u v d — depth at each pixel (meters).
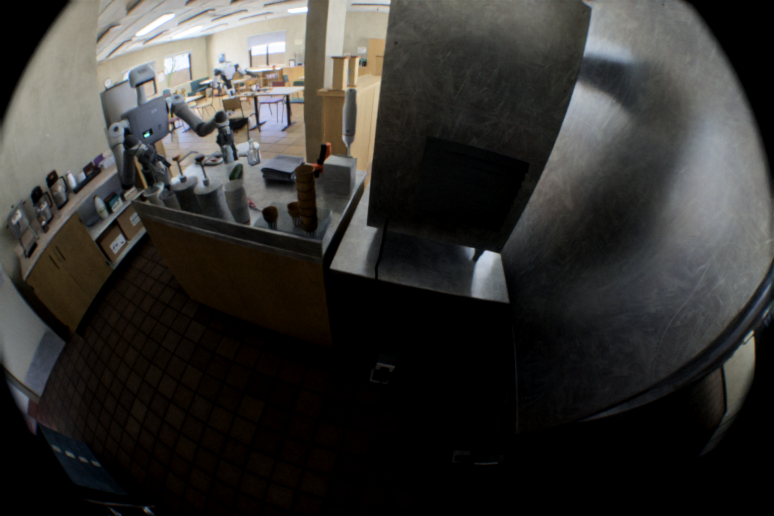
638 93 0.247
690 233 0.163
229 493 0.659
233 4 2.747
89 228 1.196
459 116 0.521
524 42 0.352
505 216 0.672
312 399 1.193
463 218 0.714
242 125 4.148
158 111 0.894
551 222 0.652
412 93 0.506
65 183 0.790
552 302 0.570
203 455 0.784
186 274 1.148
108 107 1.222
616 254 0.358
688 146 0.146
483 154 0.566
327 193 1.042
